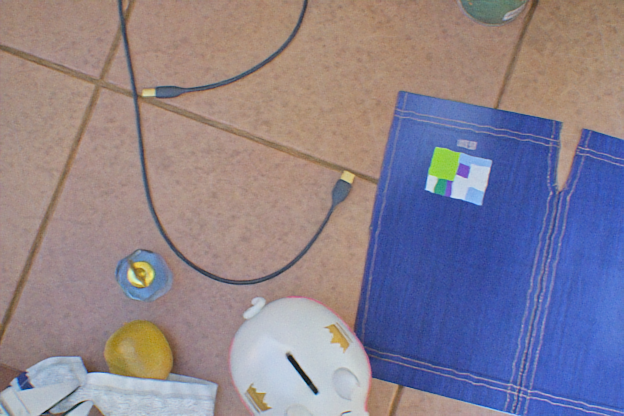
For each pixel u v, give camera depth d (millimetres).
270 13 860
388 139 847
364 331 827
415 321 829
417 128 847
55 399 741
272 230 839
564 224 837
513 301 831
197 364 826
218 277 831
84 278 833
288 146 848
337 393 737
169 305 831
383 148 848
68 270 834
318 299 833
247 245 837
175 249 833
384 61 857
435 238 837
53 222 838
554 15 863
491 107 853
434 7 862
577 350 827
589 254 836
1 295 831
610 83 856
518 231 837
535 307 831
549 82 856
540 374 825
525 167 844
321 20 860
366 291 831
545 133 848
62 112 849
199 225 839
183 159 845
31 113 848
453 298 831
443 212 839
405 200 840
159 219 839
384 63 856
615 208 841
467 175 843
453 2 863
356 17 861
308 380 807
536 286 833
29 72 852
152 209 836
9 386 801
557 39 860
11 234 837
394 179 842
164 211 840
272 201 842
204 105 851
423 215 839
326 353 738
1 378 1692
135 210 840
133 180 843
